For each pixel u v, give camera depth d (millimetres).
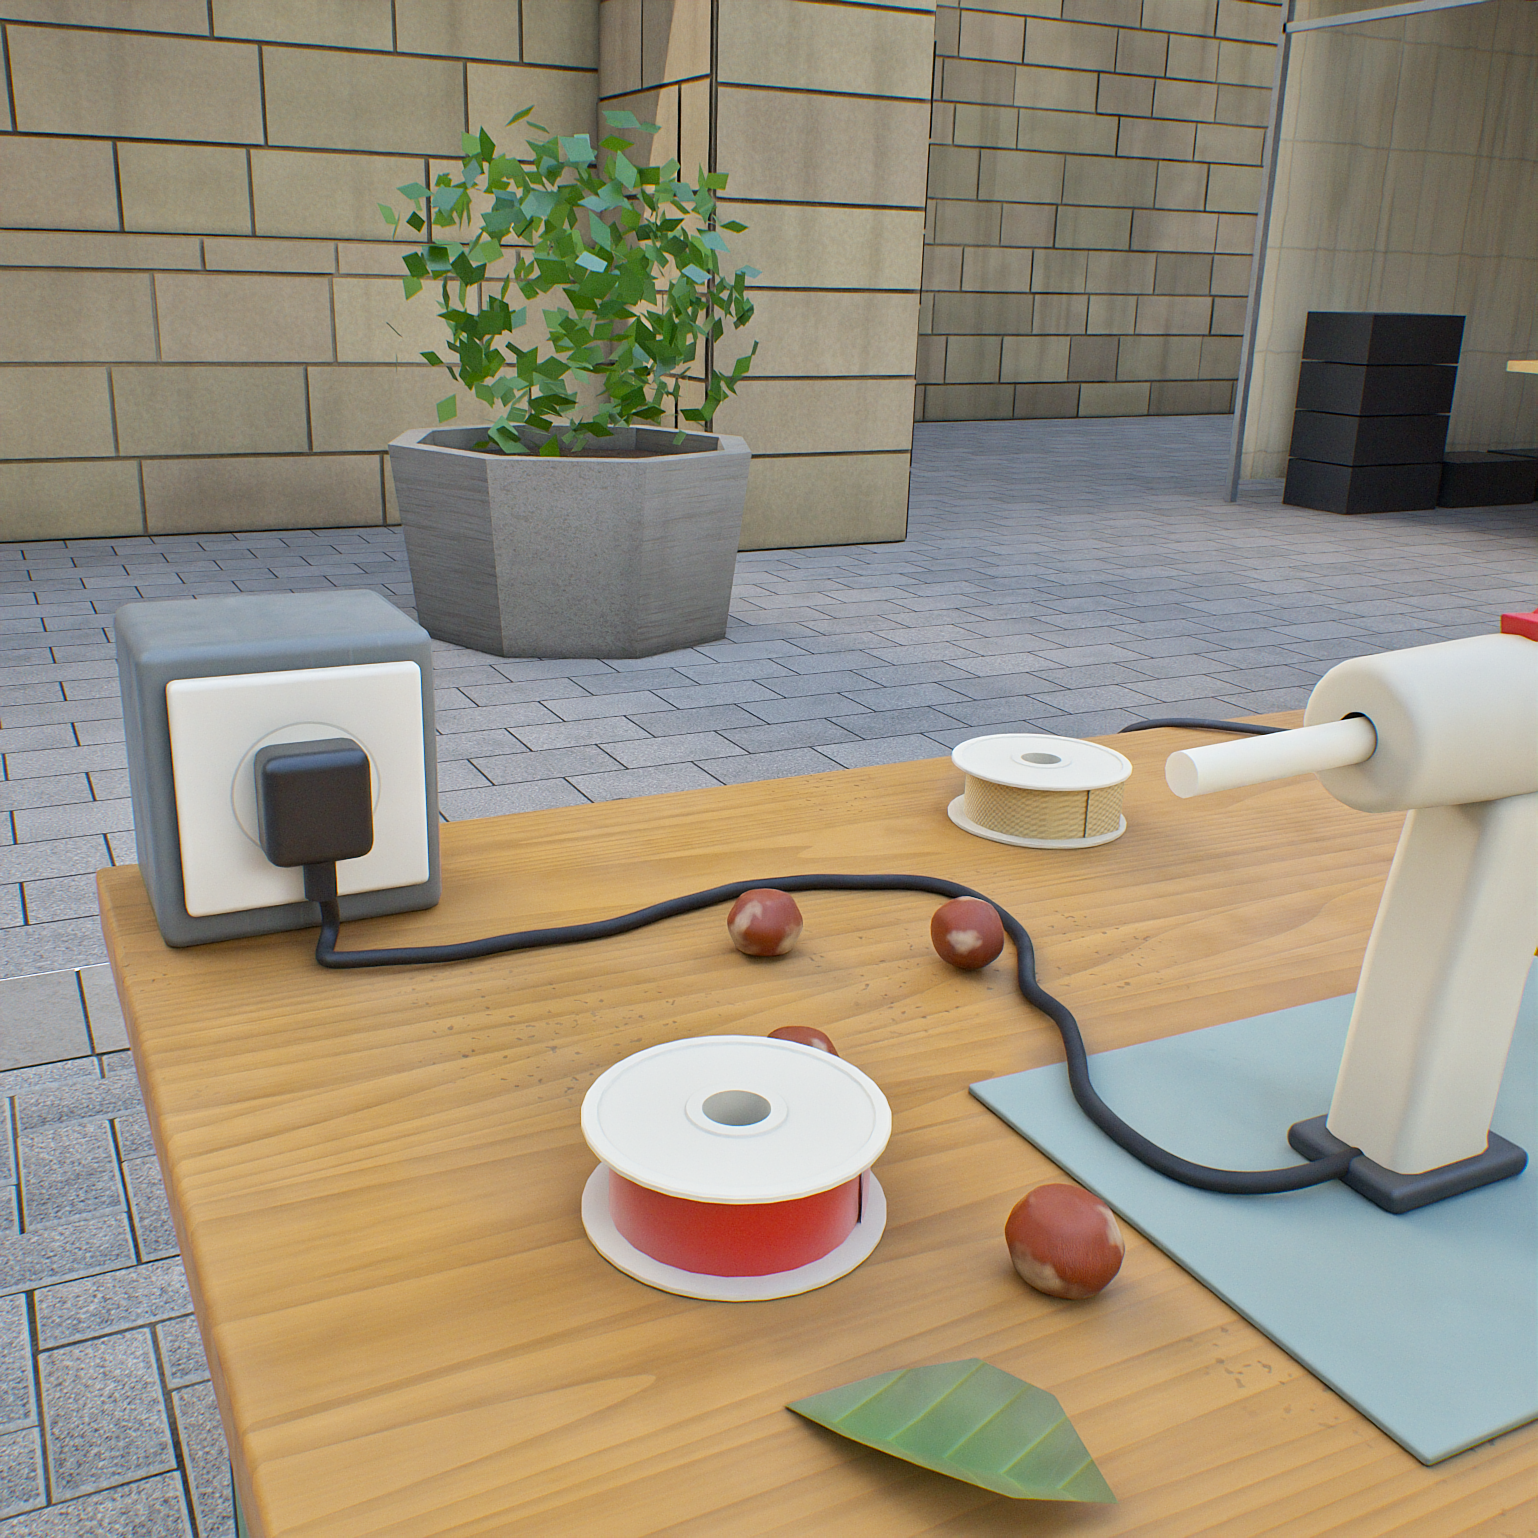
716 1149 381
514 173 4554
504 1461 320
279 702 528
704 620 4486
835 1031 503
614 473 4101
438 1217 400
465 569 4277
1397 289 7855
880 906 604
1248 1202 411
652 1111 398
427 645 557
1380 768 370
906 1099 463
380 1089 461
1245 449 7706
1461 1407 338
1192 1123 449
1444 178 7788
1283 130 7263
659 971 543
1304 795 749
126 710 575
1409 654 375
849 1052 490
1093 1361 354
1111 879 638
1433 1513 312
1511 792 385
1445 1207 411
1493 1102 420
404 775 556
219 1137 434
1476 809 393
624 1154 378
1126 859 660
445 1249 388
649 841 666
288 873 547
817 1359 352
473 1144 434
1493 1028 409
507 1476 316
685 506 4264
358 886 560
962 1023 511
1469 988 399
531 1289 373
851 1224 394
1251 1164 429
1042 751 709
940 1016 515
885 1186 419
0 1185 1812
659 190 4257
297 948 554
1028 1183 422
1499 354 8308
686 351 4139
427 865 571
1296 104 7255
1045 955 564
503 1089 463
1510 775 377
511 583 4206
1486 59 7693
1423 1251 392
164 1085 461
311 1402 335
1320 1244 394
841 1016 513
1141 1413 338
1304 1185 412
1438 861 401
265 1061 476
